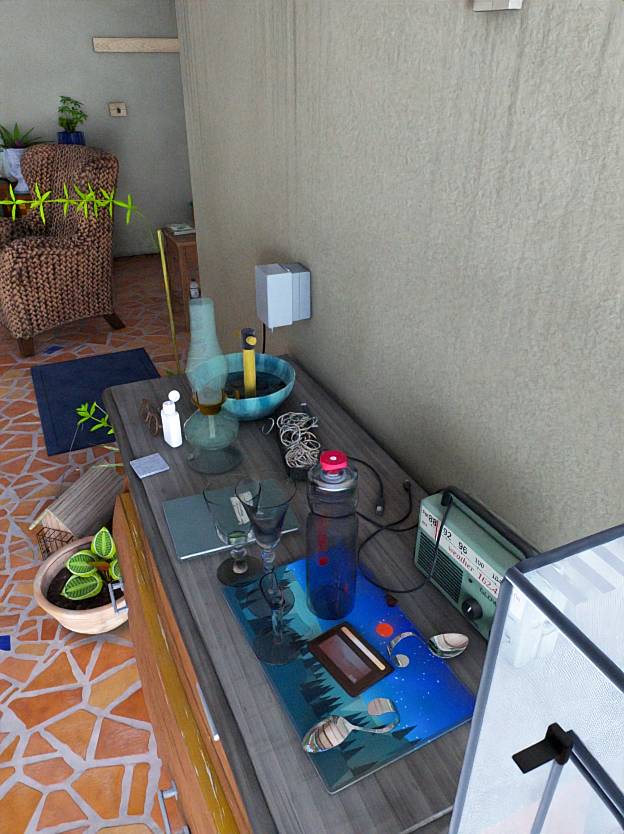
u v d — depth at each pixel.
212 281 2.347
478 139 0.879
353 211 1.250
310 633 0.884
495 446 0.988
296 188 1.478
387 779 0.711
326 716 0.774
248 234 1.861
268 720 0.774
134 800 1.502
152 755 1.600
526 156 0.805
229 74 1.730
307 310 1.544
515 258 0.861
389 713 0.777
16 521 2.394
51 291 3.601
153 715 1.176
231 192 1.926
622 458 0.764
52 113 4.774
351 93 1.164
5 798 1.506
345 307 1.371
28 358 3.663
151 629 1.239
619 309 0.724
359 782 0.708
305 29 1.276
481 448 1.023
